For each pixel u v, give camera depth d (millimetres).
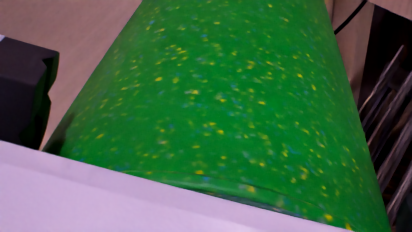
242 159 95
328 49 143
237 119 102
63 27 567
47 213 53
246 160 95
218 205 64
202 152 94
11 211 52
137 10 152
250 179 92
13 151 60
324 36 146
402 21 1519
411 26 1515
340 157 109
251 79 113
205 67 113
